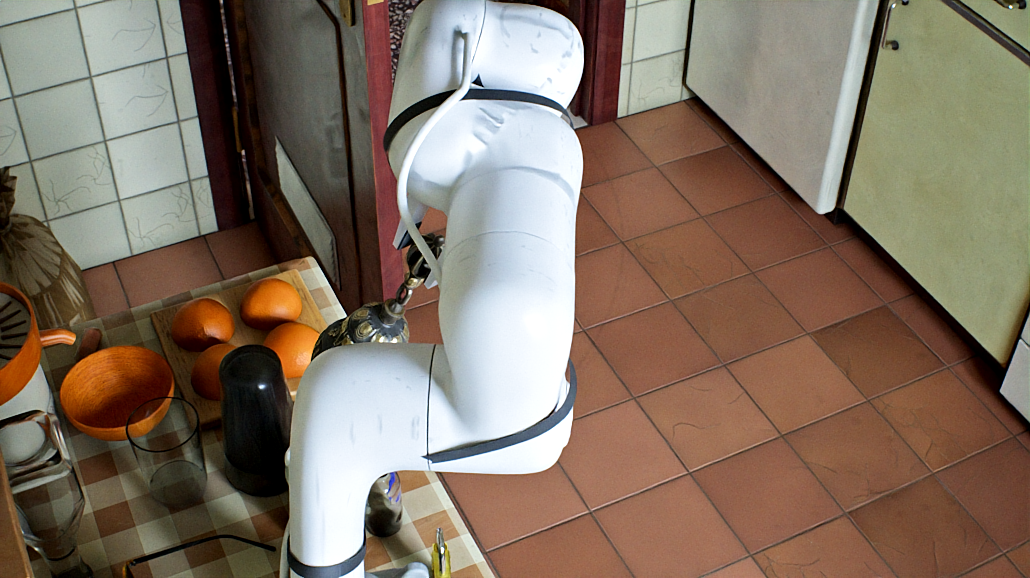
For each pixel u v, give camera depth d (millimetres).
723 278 2670
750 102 2829
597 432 2357
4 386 1195
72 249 2617
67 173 2500
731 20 2800
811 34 2545
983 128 2209
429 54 817
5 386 1196
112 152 2518
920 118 2360
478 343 721
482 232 746
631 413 2392
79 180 2522
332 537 801
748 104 2839
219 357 1363
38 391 1267
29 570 675
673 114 3101
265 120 2417
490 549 2163
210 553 1234
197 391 1367
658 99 3105
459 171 789
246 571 1219
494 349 720
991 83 2156
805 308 2607
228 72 2582
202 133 2581
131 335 1452
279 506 1278
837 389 2442
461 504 2231
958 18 2183
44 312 2229
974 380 2462
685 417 2386
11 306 1264
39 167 2462
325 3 1748
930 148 2359
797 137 2701
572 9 2955
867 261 2716
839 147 2602
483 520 2207
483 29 854
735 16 2780
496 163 781
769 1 2645
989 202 2251
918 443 2343
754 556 2156
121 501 1277
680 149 2997
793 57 2627
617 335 2542
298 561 806
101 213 2595
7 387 1199
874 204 2571
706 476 2283
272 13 2109
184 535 1249
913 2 2279
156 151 2564
